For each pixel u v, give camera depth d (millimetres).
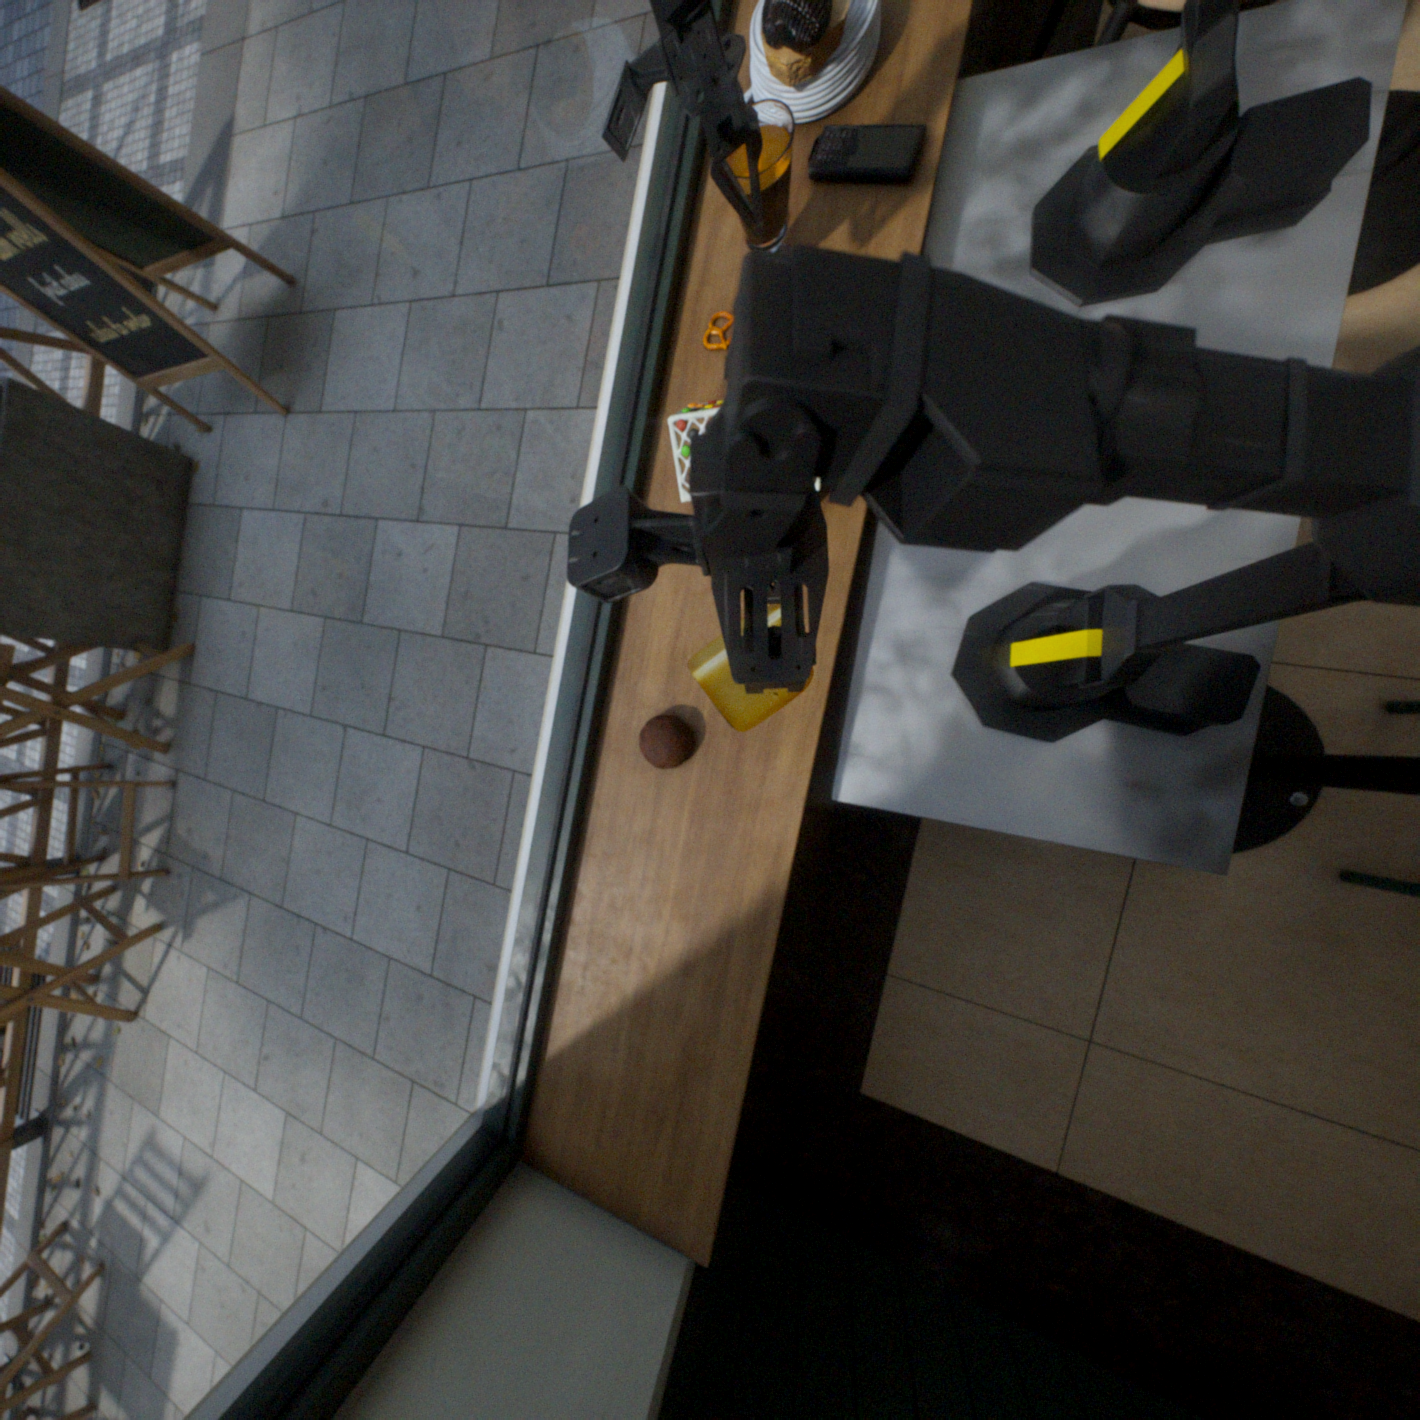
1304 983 875
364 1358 476
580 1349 530
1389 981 840
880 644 635
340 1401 455
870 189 577
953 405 121
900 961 1086
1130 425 138
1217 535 528
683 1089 643
